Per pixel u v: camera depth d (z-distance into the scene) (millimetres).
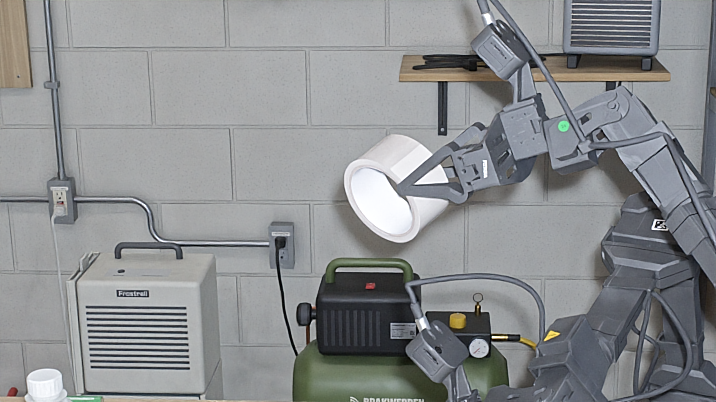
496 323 3281
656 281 1277
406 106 3129
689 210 1006
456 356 1146
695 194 978
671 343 1473
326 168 3191
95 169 3235
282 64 3121
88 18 3121
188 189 3233
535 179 3160
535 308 3261
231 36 3109
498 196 3180
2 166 3252
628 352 3278
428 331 1149
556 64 2929
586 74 2813
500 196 3179
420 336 1137
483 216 3198
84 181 3247
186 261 3119
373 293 2913
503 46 1077
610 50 2854
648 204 1354
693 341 1463
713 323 3238
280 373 3367
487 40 1080
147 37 3125
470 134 1166
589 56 3028
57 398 1146
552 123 1090
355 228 3232
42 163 3242
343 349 2943
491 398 1148
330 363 2975
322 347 2947
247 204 3234
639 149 1034
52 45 3126
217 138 3188
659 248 1294
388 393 2945
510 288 3250
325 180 3201
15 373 3424
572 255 3212
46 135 3219
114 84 3167
